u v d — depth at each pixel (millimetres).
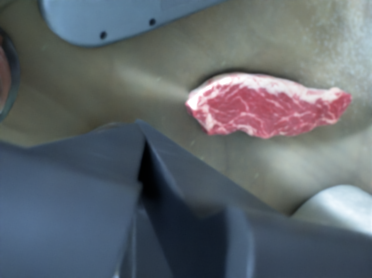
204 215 78
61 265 54
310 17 412
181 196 85
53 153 85
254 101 398
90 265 55
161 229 91
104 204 57
